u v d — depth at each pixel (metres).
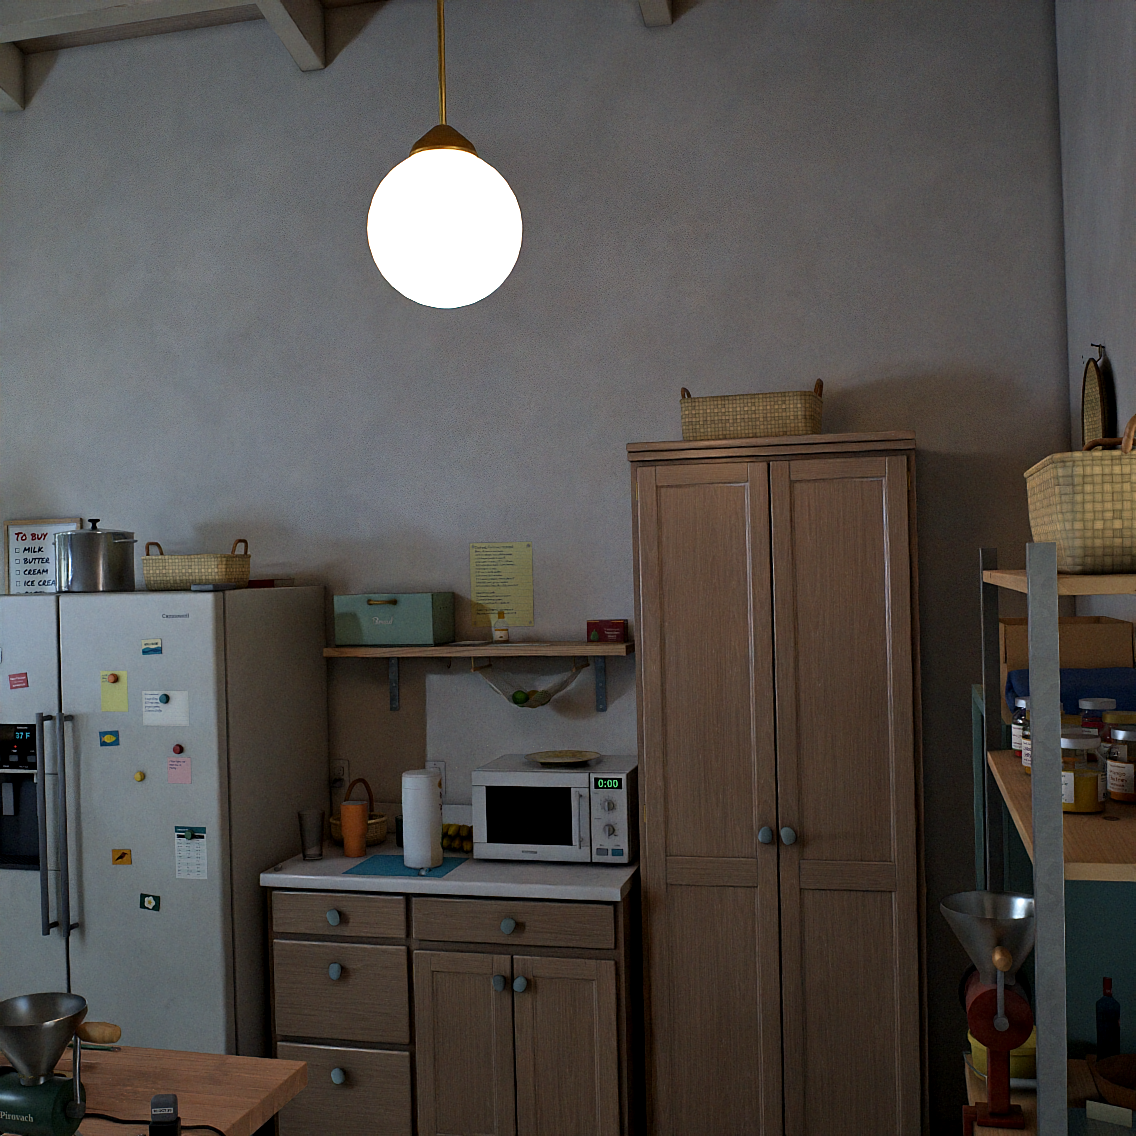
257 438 4.569
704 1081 3.674
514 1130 3.691
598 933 3.630
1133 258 2.803
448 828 4.143
